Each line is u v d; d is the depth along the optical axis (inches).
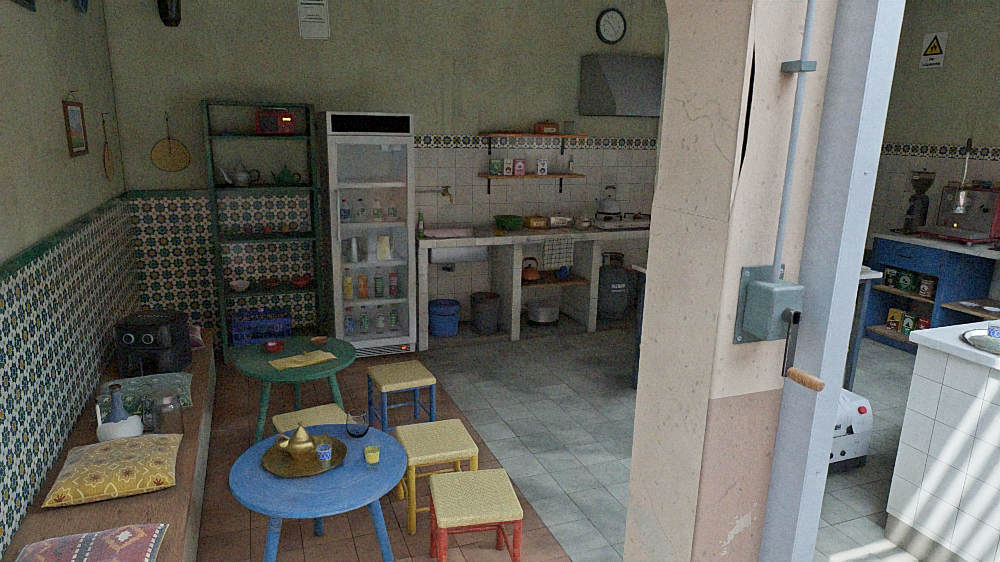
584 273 210.63
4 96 89.34
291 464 90.15
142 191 171.70
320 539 103.99
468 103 198.12
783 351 59.42
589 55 202.61
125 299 158.72
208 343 151.13
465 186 203.77
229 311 187.15
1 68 88.99
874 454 135.32
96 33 149.91
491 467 126.93
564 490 119.46
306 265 191.89
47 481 92.65
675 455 62.64
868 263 219.09
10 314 84.71
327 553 100.62
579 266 213.56
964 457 94.07
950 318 190.15
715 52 53.61
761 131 52.56
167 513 85.73
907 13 211.76
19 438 84.70
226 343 176.80
